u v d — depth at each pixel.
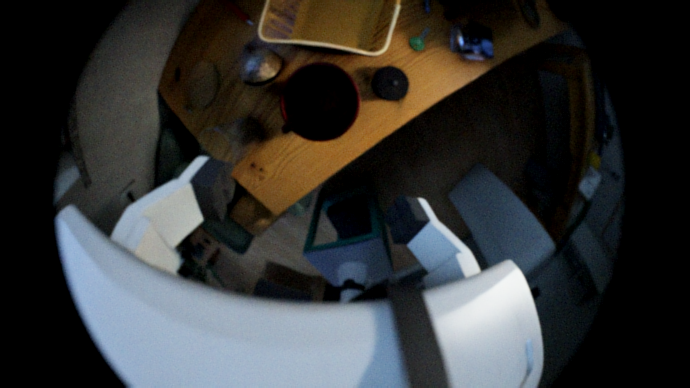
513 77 0.538
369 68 0.192
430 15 0.124
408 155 1.022
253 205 0.668
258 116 0.239
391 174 1.112
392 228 0.076
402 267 1.818
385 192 1.201
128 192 0.234
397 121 0.235
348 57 0.184
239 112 0.233
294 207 0.538
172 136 0.286
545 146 0.713
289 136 0.260
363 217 1.017
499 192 0.703
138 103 0.139
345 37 0.164
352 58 0.185
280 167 0.295
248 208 0.680
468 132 0.871
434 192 1.173
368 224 1.051
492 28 0.098
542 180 0.685
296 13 0.131
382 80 0.186
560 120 0.382
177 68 0.156
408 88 0.190
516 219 0.539
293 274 2.068
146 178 0.335
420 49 0.162
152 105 0.193
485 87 0.664
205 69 0.174
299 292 1.717
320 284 2.193
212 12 0.107
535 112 0.610
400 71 0.176
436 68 0.177
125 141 0.153
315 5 0.131
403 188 1.171
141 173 0.290
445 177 1.089
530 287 0.602
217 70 0.183
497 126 0.795
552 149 0.622
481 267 1.100
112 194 0.154
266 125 0.249
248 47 0.168
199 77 0.180
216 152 0.278
